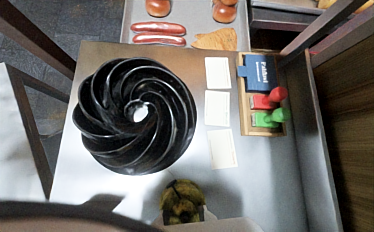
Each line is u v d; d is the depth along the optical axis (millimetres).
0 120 370
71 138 300
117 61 267
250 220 188
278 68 377
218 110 336
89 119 223
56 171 284
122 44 355
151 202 286
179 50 365
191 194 258
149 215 281
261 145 329
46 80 1177
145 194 288
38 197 340
